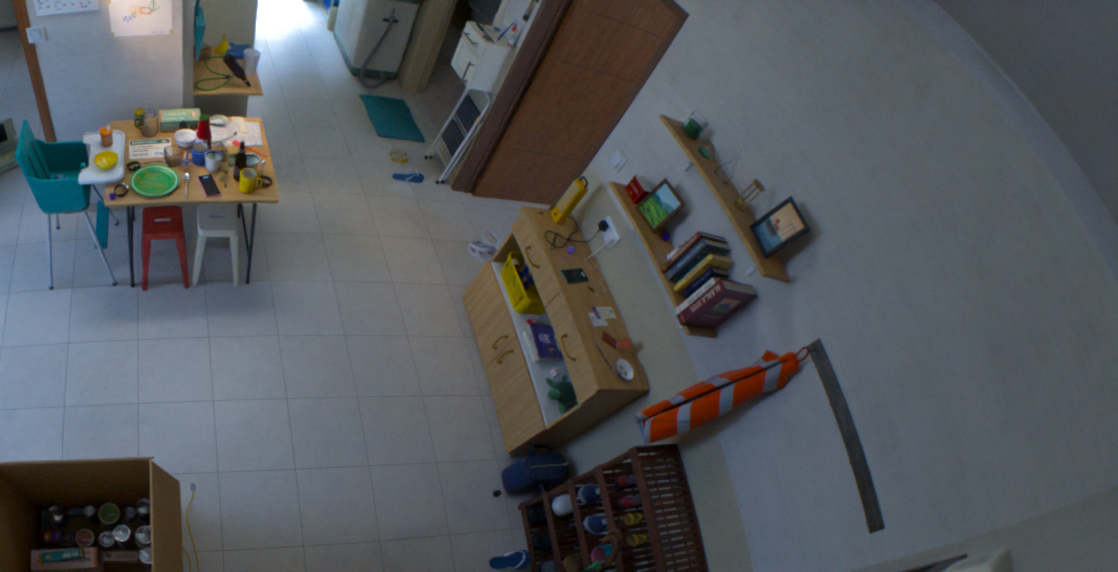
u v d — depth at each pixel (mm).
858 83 583
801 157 887
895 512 702
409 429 2716
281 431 2722
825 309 928
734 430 1373
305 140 3560
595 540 2196
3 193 3399
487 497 2570
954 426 506
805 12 655
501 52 2324
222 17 2551
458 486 2596
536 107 2552
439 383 2813
